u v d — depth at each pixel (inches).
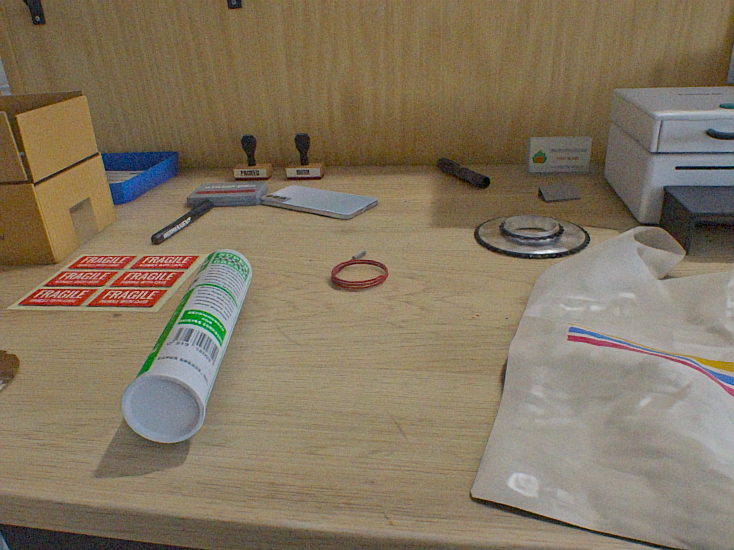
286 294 21.90
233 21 35.95
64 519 13.32
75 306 21.94
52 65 39.10
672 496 11.38
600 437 13.65
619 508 11.57
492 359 17.22
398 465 13.49
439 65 35.19
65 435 15.09
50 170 25.54
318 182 35.55
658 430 12.72
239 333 19.45
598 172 34.25
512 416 14.62
